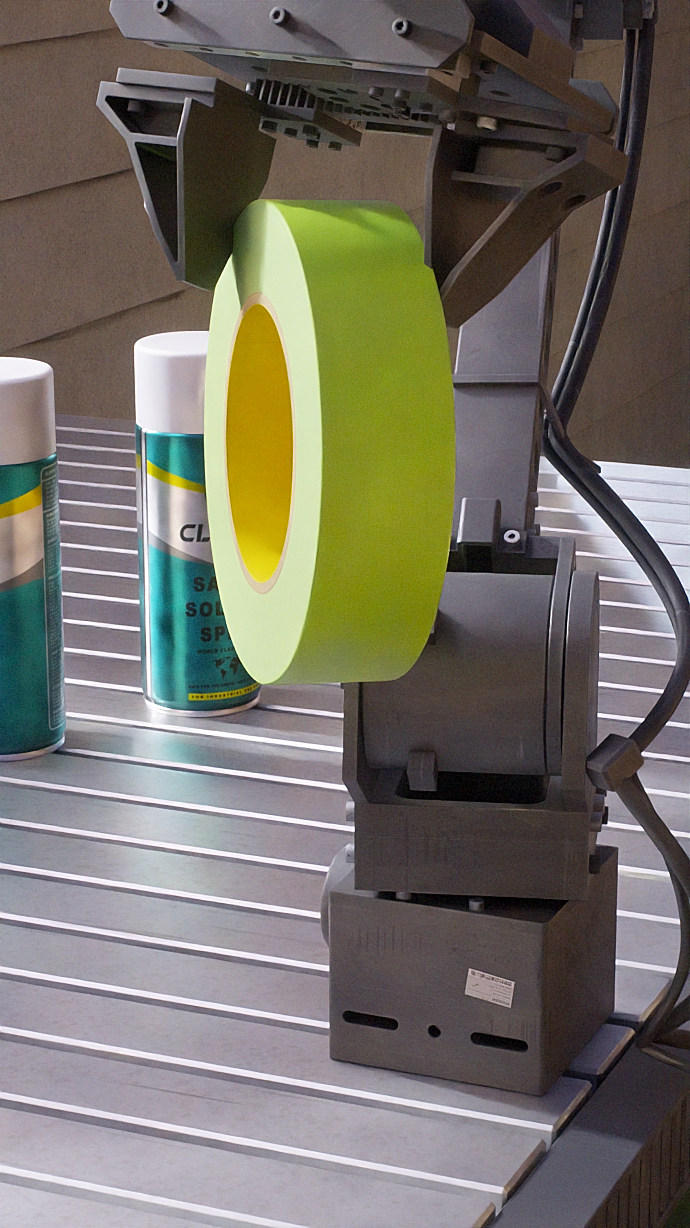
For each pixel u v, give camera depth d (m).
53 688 1.395
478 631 0.982
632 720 1.454
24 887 1.231
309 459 0.743
